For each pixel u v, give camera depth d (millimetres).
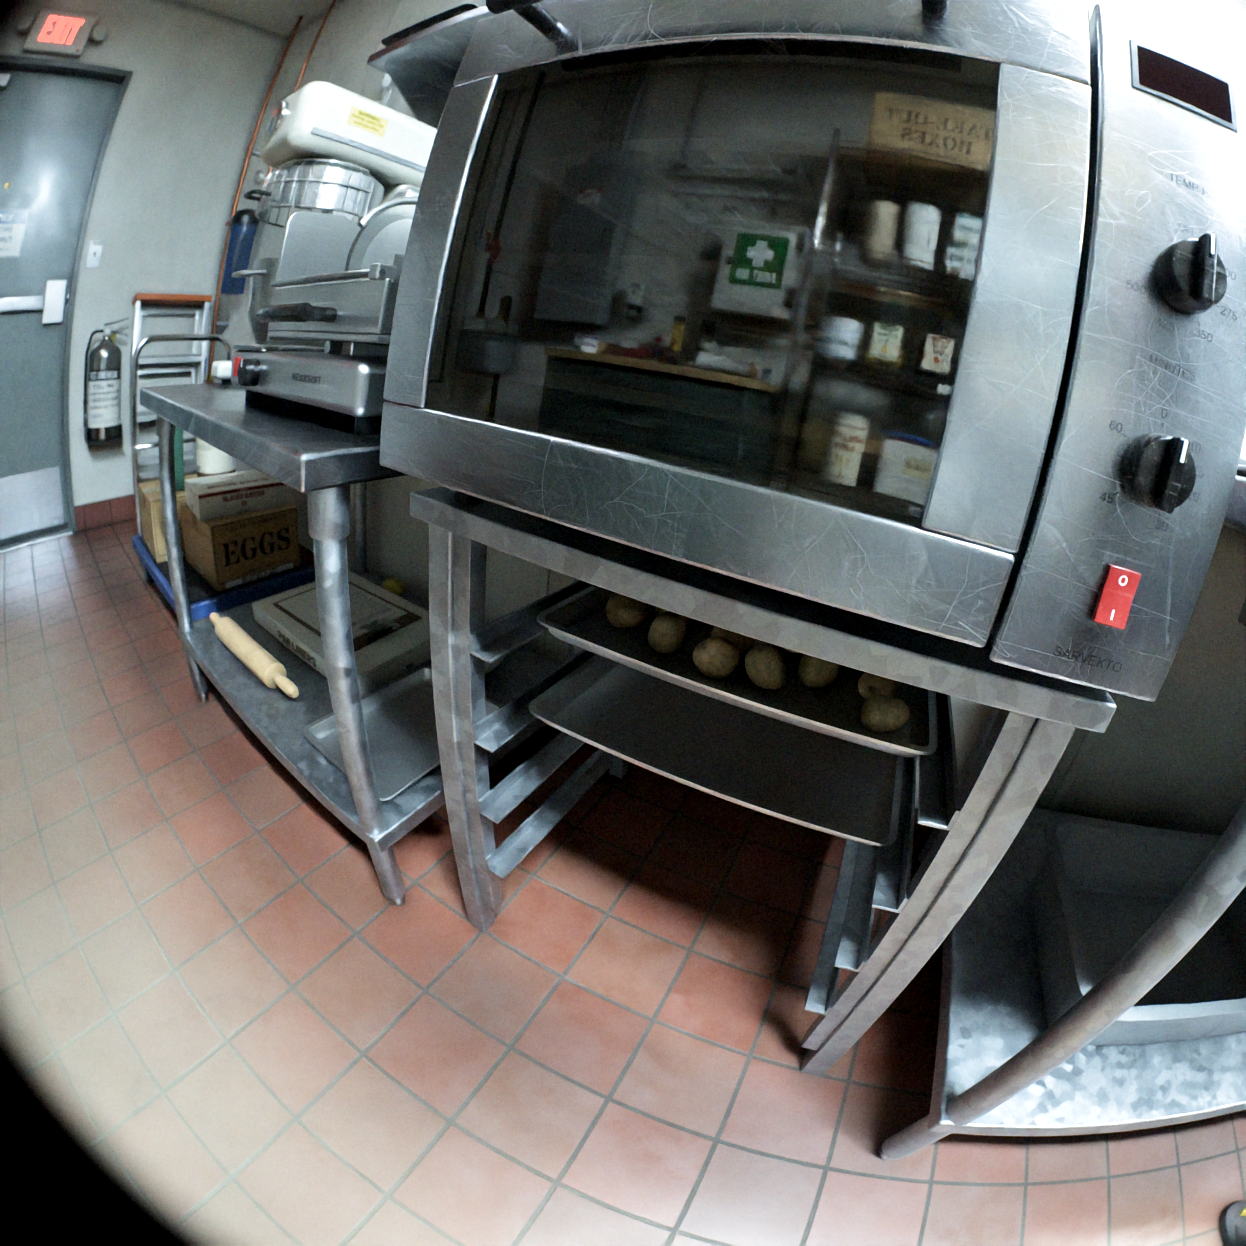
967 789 388
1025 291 249
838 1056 488
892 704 515
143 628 930
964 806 381
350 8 1087
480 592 509
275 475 410
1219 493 230
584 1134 373
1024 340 255
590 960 663
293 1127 207
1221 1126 234
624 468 341
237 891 497
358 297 453
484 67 314
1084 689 332
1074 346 249
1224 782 782
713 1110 444
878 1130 417
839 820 551
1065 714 325
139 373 1291
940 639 383
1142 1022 338
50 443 952
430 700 912
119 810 459
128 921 303
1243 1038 292
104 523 1281
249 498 1115
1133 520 252
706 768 605
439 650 516
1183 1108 231
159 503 981
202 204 1321
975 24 213
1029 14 199
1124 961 249
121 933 276
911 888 422
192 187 1227
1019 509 273
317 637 898
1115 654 267
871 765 663
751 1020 605
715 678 586
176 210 1204
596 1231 234
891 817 535
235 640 777
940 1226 245
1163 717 818
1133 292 227
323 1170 173
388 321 470
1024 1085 270
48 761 398
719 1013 611
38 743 405
